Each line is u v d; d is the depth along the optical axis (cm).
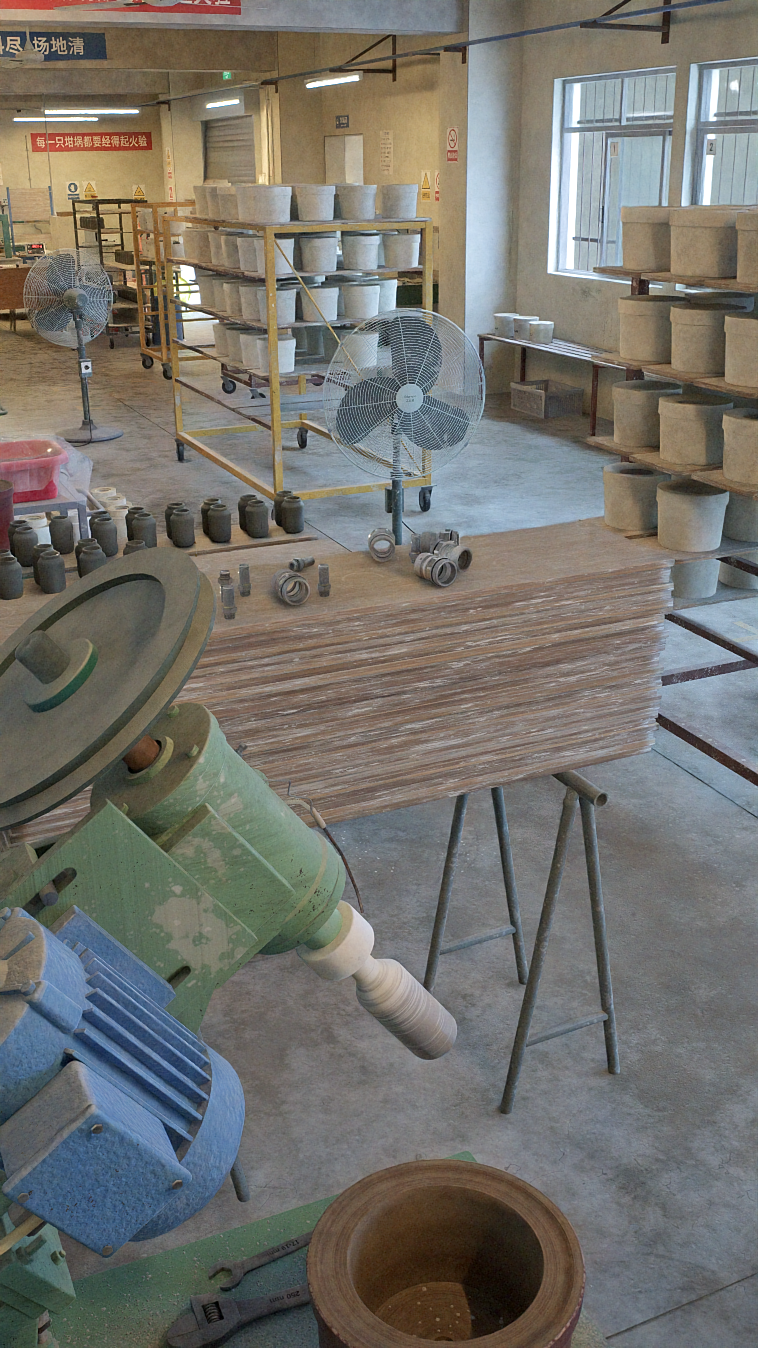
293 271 621.5
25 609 208.9
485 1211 129.5
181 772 86.3
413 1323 128.5
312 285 662.1
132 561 90.7
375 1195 129.0
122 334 1333.1
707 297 356.0
